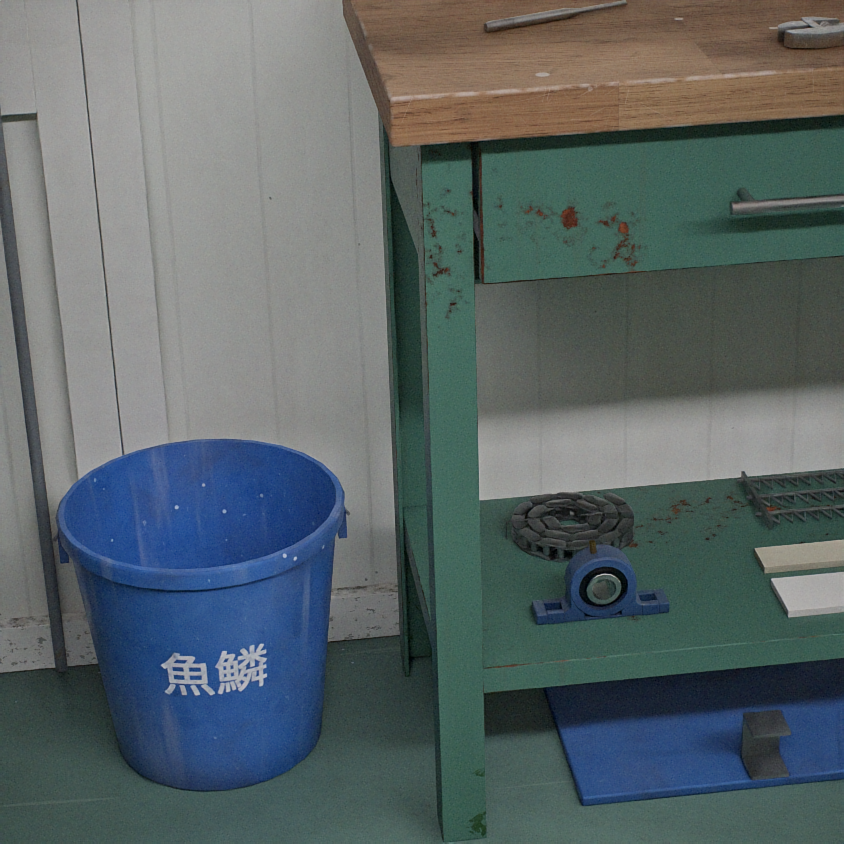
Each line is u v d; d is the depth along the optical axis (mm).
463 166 1911
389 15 2062
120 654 2251
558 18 2025
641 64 1896
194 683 2232
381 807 2281
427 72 1895
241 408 2455
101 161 2287
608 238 1947
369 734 2402
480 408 2493
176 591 2170
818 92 1881
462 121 1851
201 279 2382
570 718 2397
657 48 1938
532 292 2439
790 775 2289
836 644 2187
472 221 1934
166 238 2356
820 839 2209
